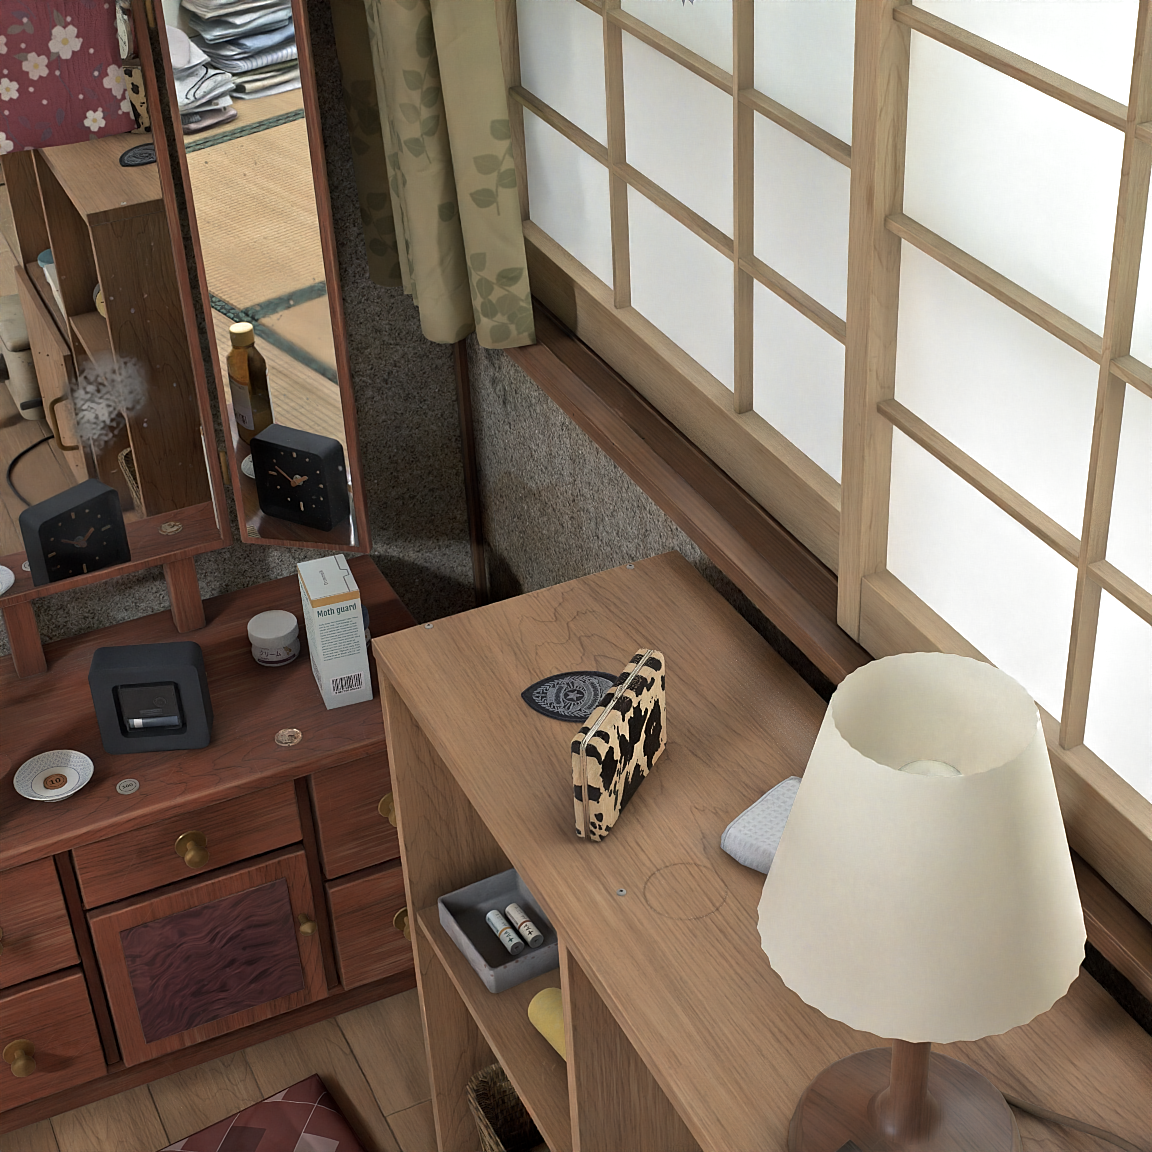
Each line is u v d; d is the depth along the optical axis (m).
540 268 2.071
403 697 1.612
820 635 1.563
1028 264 1.245
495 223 1.887
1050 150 1.192
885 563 1.523
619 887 1.393
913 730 1.099
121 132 1.874
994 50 1.202
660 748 1.508
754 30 1.560
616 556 2.002
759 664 1.607
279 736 2.046
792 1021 1.279
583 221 1.989
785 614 1.593
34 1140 2.129
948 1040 1.012
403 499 2.346
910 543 1.481
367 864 2.129
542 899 1.394
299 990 2.175
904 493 1.469
